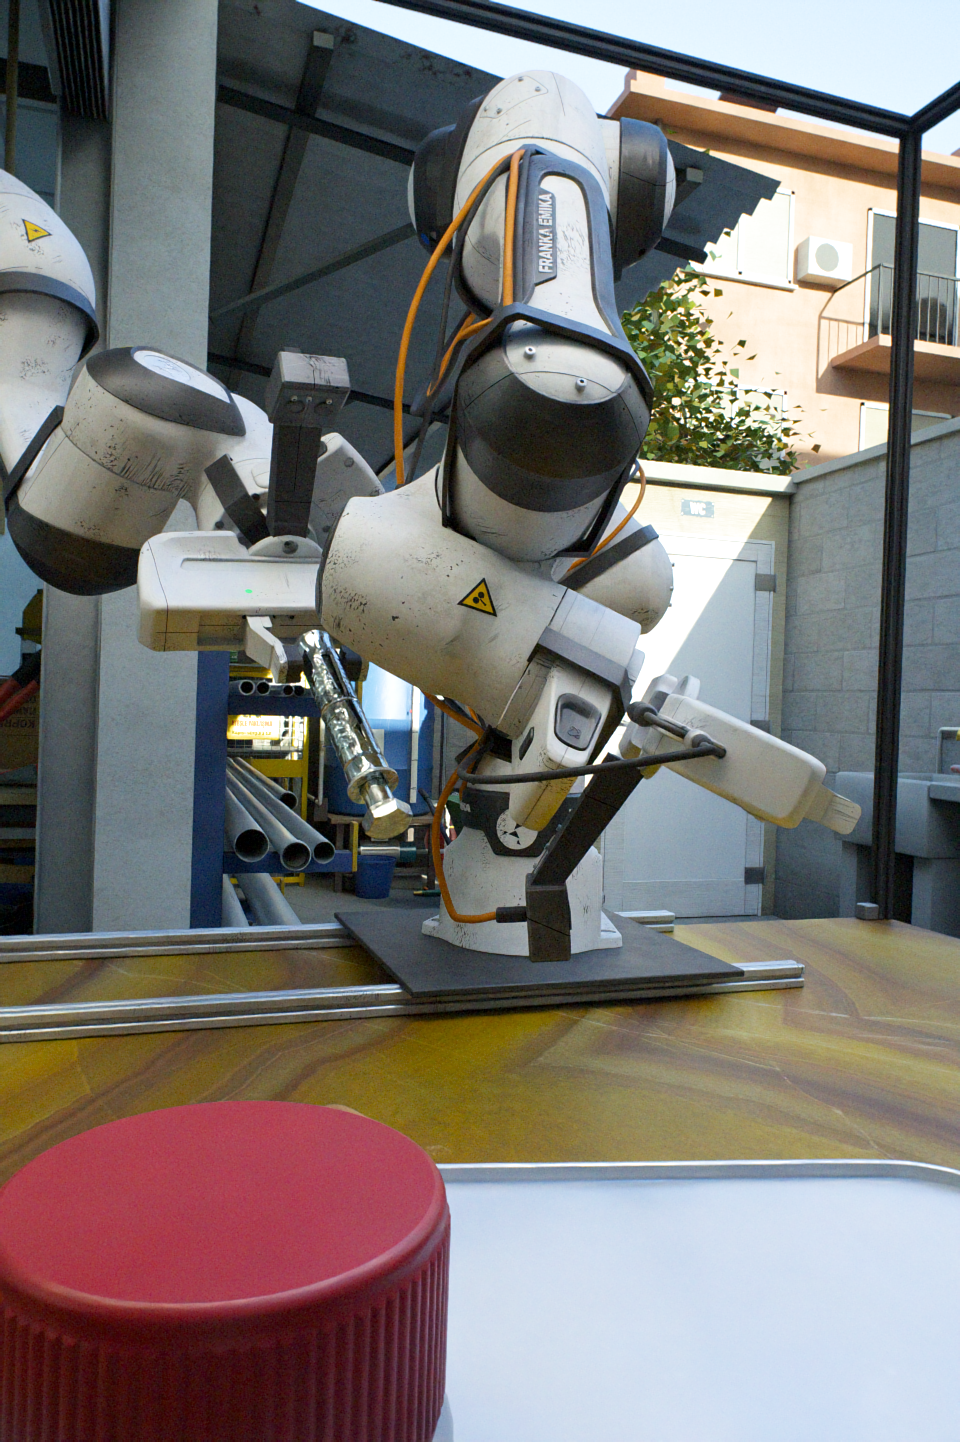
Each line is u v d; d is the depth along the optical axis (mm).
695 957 910
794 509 5432
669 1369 84
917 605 4536
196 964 930
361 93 2125
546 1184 115
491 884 911
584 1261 99
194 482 731
